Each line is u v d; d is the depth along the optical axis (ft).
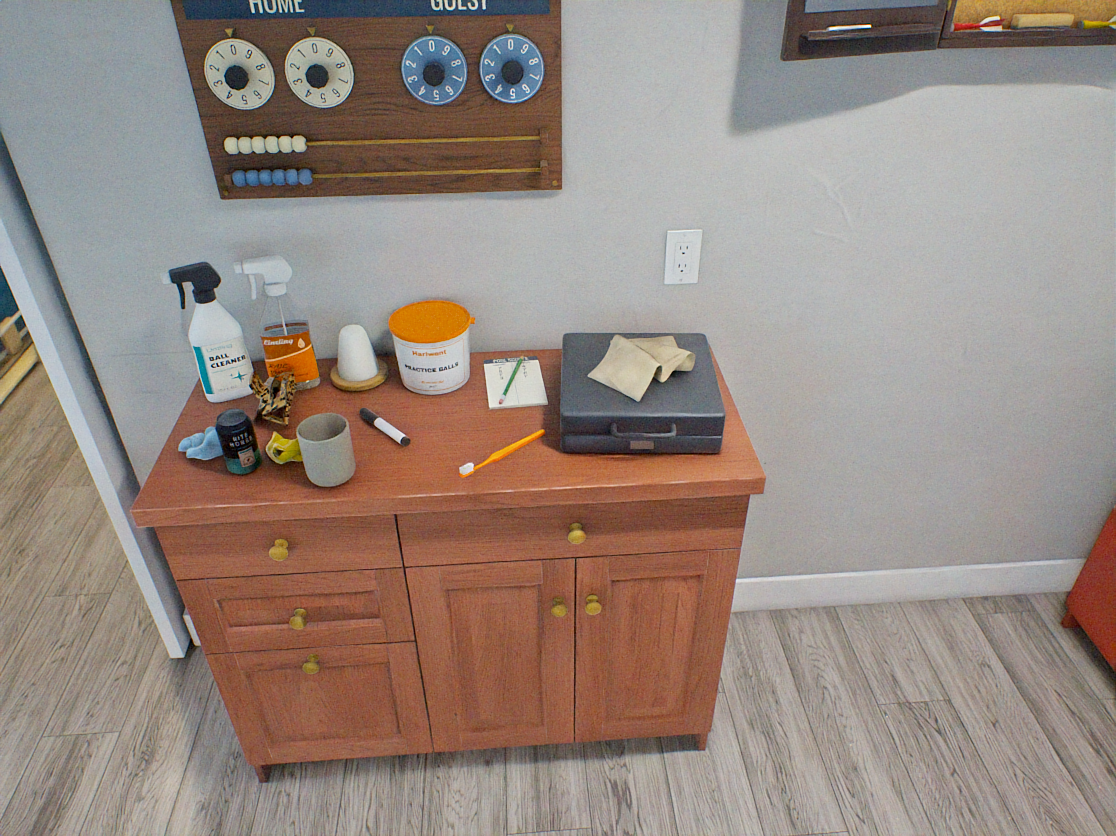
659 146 5.010
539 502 4.564
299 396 5.242
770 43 4.717
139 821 5.911
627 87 4.796
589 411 4.605
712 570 5.103
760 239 5.416
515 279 5.446
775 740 6.423
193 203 4.990
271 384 4.994
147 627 7.335
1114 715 6.598
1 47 4.426
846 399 6.229
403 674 5.448
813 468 6.602
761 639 7.216
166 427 5.903
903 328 5.902
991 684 6.836
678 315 5.698
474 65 4.607
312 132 4.748
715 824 5.886
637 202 5.204
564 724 5.904
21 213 4.961
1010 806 5.990
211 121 4.670
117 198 4.938
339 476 4.459
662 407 4.635
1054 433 6.586
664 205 5.229
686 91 4.835
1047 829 5.853
